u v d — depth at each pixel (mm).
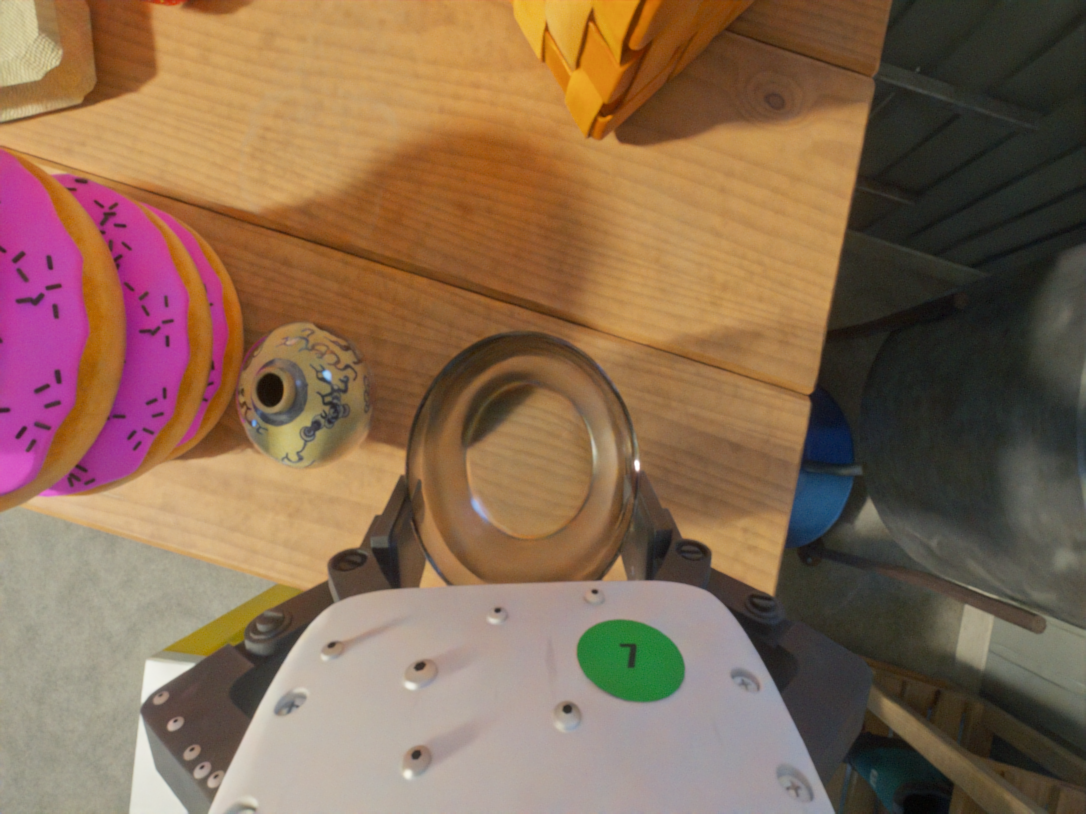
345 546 257
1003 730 957
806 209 265
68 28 240
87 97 256
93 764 1087
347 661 95
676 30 188
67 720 1086
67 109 256
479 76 261
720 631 105
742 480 262
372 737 79
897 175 869
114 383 170
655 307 262
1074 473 443
